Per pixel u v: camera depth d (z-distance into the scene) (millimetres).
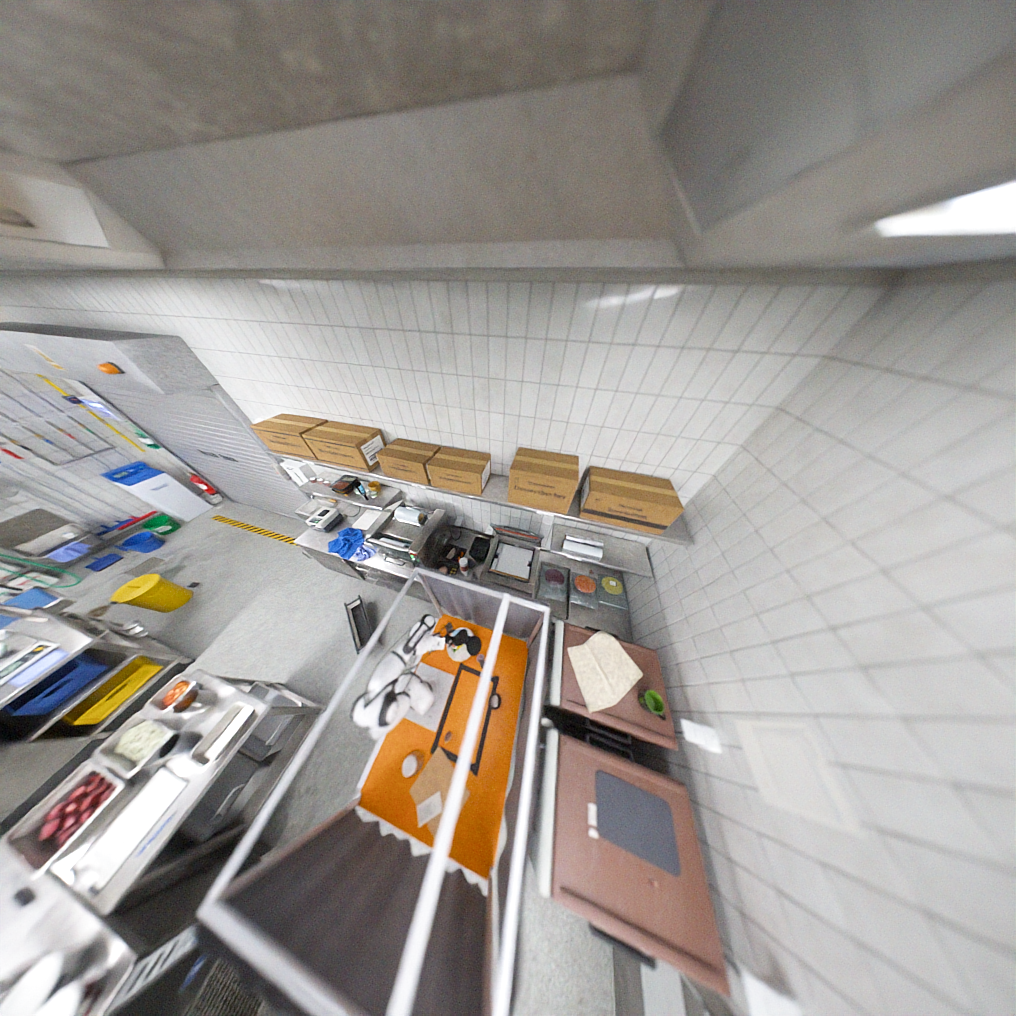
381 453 1563
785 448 913
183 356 1710
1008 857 394
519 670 1579
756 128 337
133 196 935
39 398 2548
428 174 680
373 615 2591
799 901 618
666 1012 906
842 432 744
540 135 563
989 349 515
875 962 492
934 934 439
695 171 486
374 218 837
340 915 677
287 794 1649
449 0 354
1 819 1452
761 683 819
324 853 858
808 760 656
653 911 765
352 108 562
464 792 1180
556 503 1379
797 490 838
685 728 973
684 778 1042
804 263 625
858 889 532
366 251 966
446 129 583
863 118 244
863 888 526
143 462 3250
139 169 825
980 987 393
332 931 633
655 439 1228
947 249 462
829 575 700
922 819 475
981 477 491
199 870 1206
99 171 860
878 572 606
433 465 1464
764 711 791
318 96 531
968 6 169
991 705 433
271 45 426
